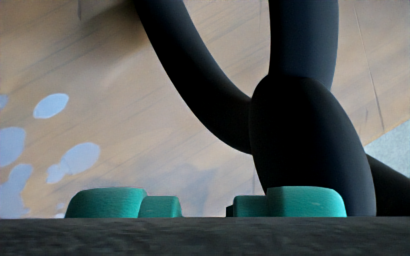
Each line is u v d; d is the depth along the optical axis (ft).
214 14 1.285
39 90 1.228
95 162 1.285
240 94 1.080
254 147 0.914
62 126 1.253
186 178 1.342
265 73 1.339
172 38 1.175
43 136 1.248
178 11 1.194
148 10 1.196
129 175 1.308
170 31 1.179
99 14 1.227
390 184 2.384
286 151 0.840
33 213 1.274
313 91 0.825
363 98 1.410
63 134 1.257
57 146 1.259
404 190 2.340
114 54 1.250
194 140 1.329
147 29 1.202
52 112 1.241
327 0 0.801
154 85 1.283
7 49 1.198
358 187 0.805
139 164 1.309
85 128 1.265
